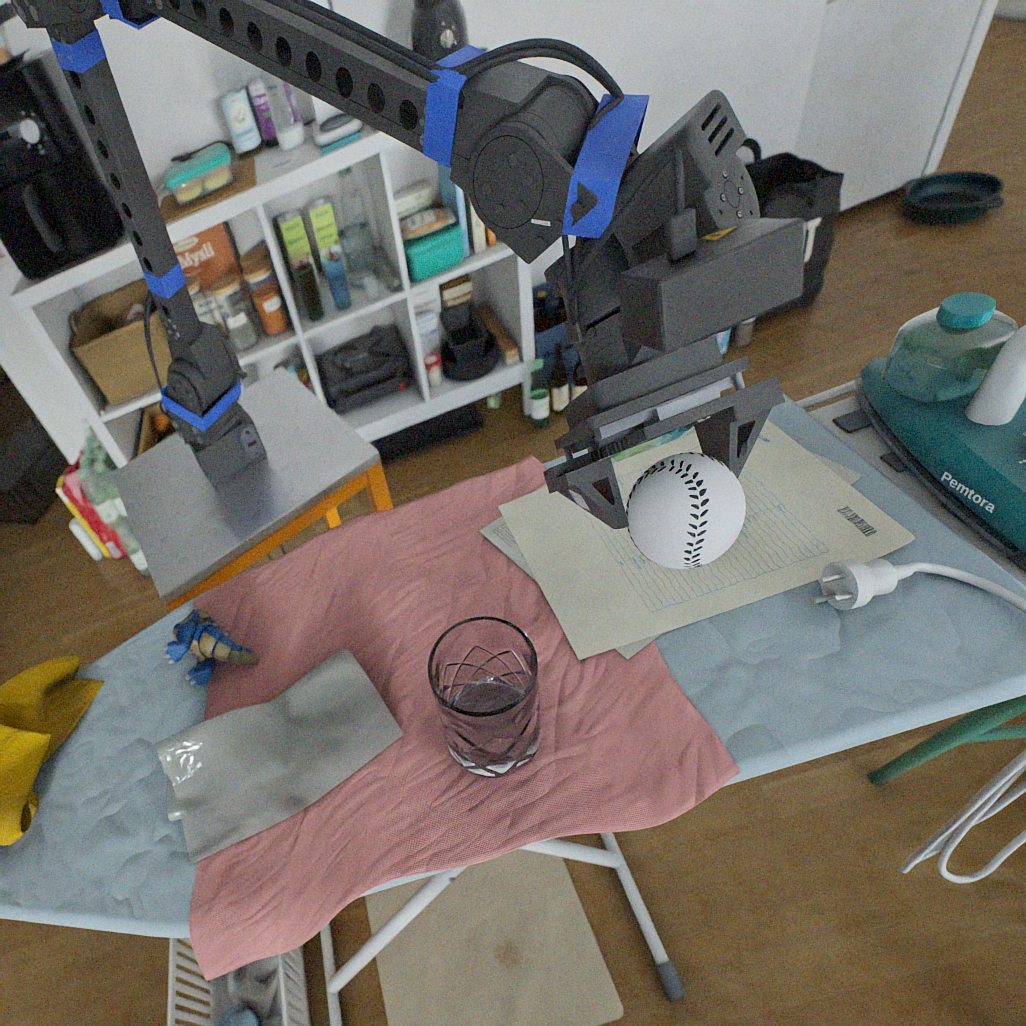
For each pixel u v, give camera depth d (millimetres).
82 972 1413
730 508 359
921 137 2150
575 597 567
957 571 471
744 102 1942
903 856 1087
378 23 1669
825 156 2140
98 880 542
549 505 648
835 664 464
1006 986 950
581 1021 1078
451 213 1750
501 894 1241
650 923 1118
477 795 485
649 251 347
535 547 621
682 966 1086
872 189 2245
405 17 1670
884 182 2235
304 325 1846
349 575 679
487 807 476
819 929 1060
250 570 734
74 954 1445
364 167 1883
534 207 366
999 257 1930
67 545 2557
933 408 541
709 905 1129
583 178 339
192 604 731
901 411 567
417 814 490
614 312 394
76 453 2484
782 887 1112
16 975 1457
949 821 574
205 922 485
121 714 656
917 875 1065
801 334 1989
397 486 2139
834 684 455
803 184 1821
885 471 572
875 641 465
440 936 1228
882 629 469
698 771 444
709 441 401
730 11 1779
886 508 531
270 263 1744
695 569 550
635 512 388
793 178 2003
